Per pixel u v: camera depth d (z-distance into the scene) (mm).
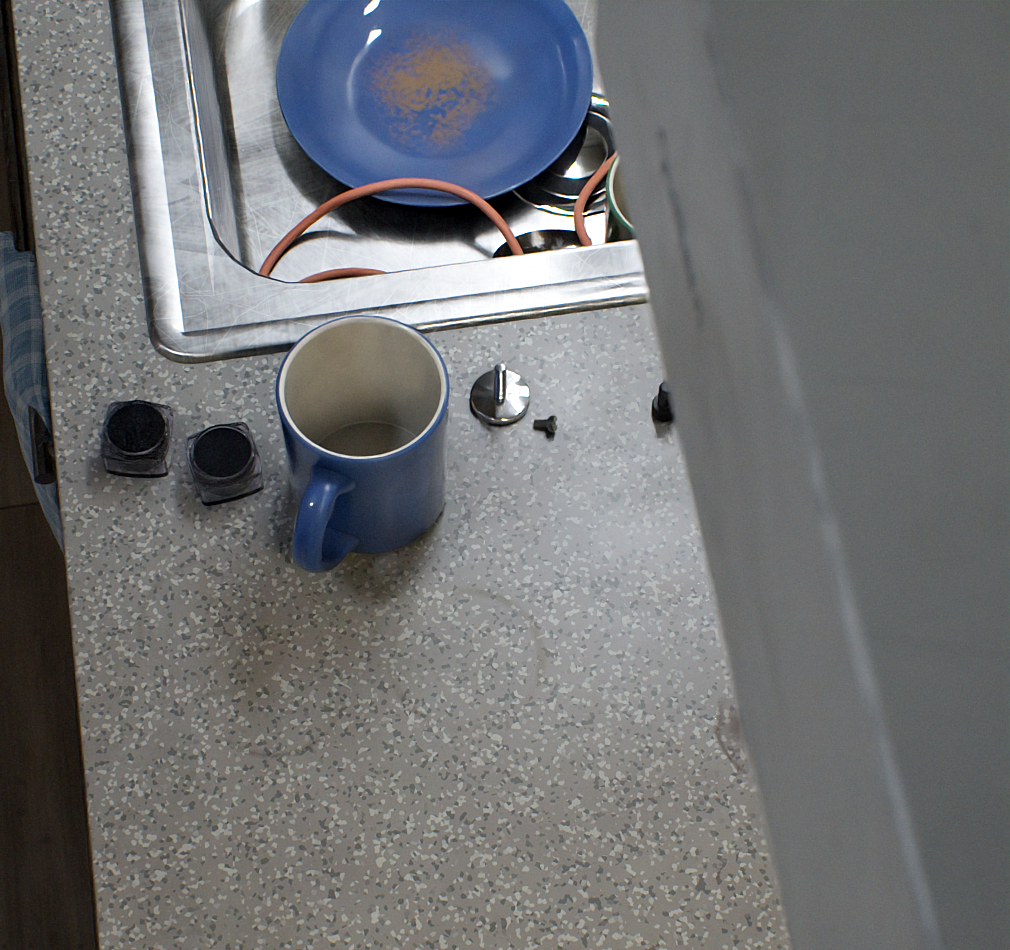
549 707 1273
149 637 1289
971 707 408
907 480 427
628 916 1224
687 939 1219
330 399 1312
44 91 1444
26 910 2181
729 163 460
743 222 454
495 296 1380
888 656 412
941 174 456
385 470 1236
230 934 1218
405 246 1579
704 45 470
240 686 1277
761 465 468
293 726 1268
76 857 2203
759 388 460
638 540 1316
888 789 403
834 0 473
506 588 1303
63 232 1401
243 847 1238
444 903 1226
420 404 1306
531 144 1602
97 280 1387
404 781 1255
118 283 1386
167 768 1257
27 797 2228
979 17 472
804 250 448
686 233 514
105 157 1424
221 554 1311
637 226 577
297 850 1238
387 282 1385
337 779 1255
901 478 427
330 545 1285
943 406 434
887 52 468
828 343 439
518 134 1608
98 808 1247
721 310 487
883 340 440
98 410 1349
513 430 1346
